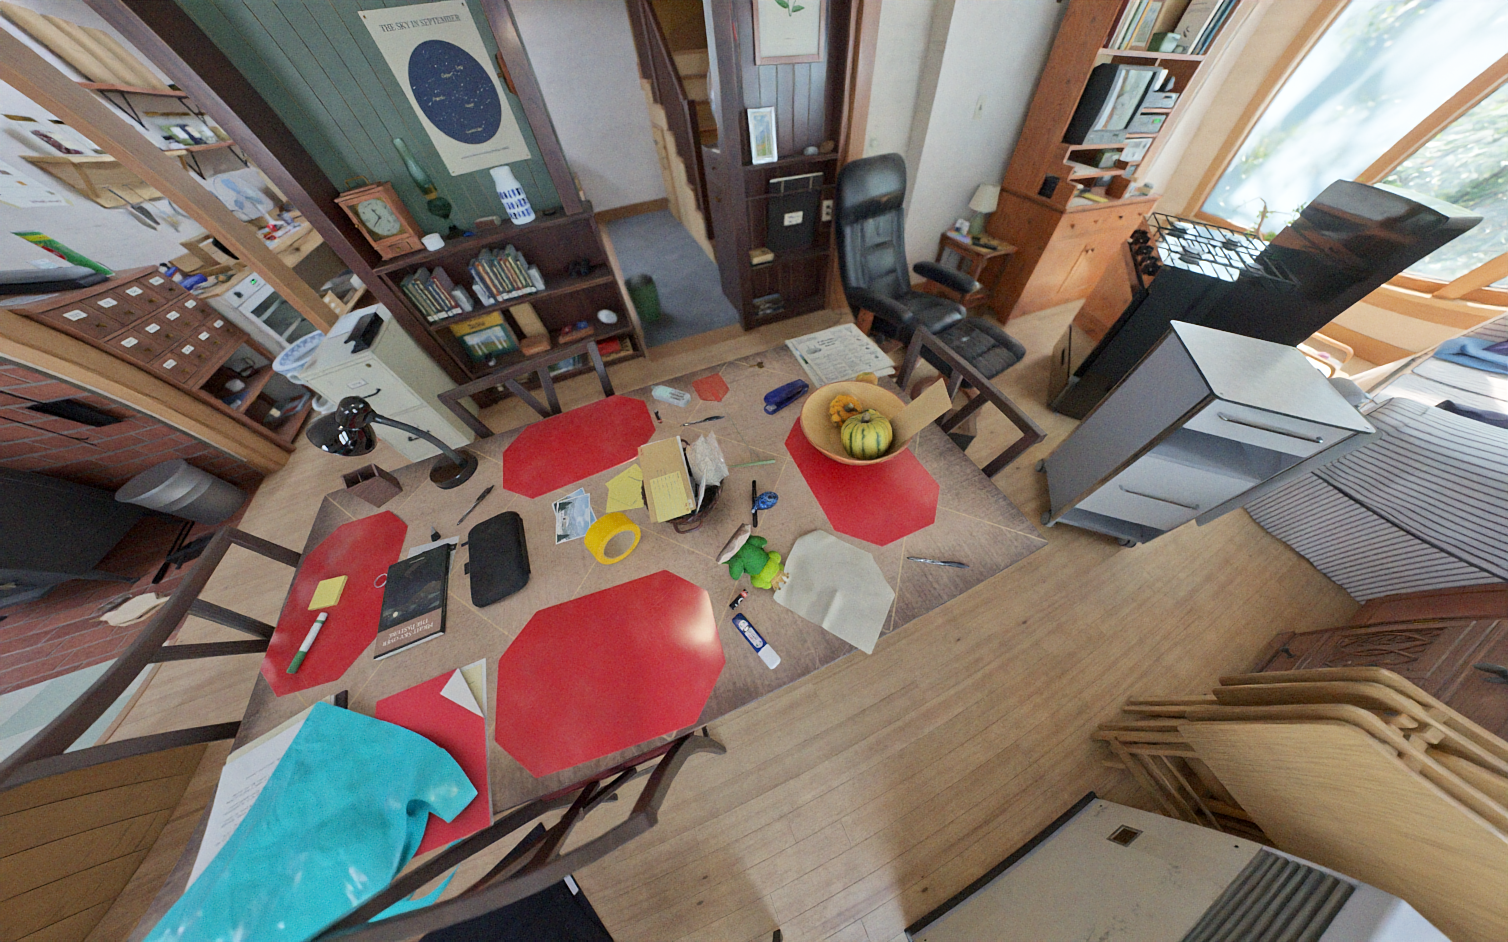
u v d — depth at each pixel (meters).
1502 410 1.332
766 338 2.544
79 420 1.385
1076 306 2.696
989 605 1.366
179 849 0.940
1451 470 0.983
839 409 0.894
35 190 1.568
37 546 1.338
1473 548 0.990
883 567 0.730
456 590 0.734
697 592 0.714
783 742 1.136
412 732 0.559
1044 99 1.732
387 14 1.100
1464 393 1.416
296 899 0.410
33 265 1.432
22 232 1.351
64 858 0.854
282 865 0.431
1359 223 1.042
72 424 1.411
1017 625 1.313
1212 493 1.068
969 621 1.336
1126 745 0.966
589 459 0.943
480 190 1.622
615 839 0.391
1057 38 1.557
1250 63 2.089
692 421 1.014
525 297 1.880
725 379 1.121
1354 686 0.560
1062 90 1.640
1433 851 0.469
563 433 1.008
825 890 0.903
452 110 1.366
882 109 1.776
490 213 1.710
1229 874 0.549
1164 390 1.026
